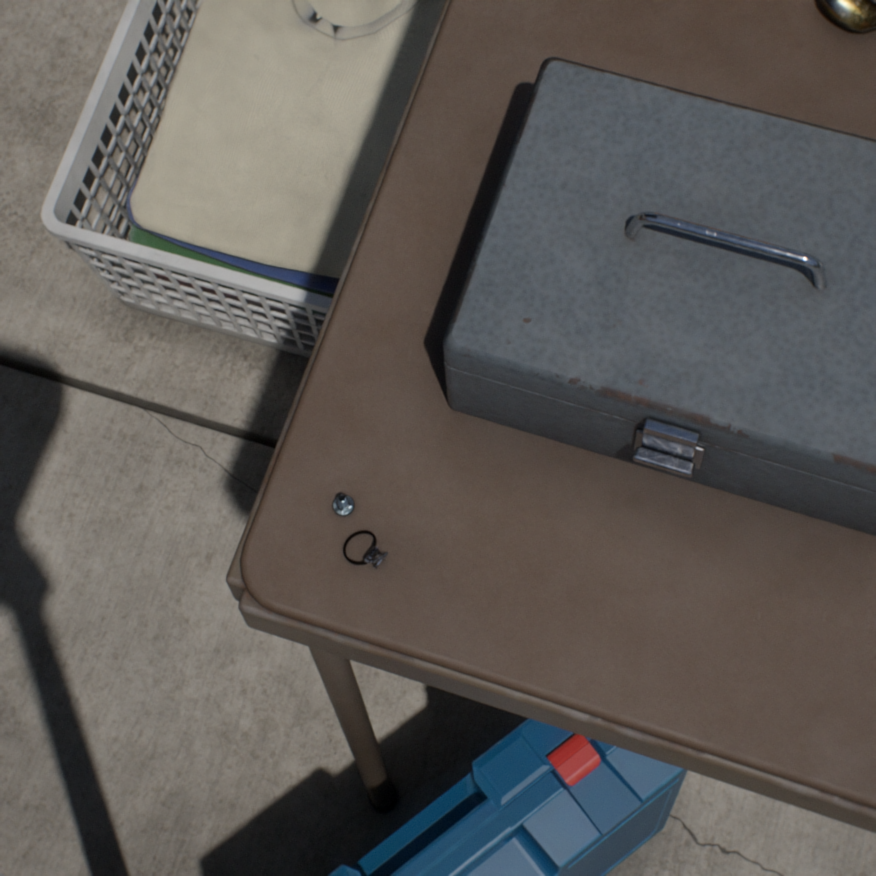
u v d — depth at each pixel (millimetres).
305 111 1782
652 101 998
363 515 1015
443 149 1093
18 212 1900
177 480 1791
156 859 1667
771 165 982
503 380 968
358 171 1754
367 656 1007
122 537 1773
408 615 995
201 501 1783
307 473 1025
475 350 953
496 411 1012
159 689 1720
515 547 1005
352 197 1744
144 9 1759
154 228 1739
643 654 982
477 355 953
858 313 950
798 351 944
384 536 1011
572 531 1007
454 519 1012
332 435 1033
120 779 1693
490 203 1079
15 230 1893
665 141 990
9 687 1727
